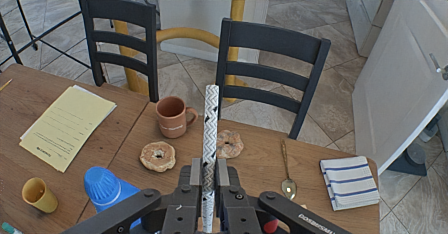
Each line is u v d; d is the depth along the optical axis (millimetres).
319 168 691
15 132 685
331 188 637
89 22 1052
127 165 659
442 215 1294
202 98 1892
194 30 1782
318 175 675
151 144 677
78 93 816
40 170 613
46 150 654
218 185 136
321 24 2815
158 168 635
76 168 634
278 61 2256
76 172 626
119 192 378
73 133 702
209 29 1985
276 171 679
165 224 92
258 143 738
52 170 619
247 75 1002
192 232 89
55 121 722
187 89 1944
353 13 2846
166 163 644
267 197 123
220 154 686
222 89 1040
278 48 910
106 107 785
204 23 1957
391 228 1267
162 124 684
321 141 1693
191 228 92
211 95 163
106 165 652
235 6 1434
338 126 1792
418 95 1014
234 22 875
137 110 790
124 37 1067
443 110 1811
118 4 979
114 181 369
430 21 963
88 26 1059
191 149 710
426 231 1230
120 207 107
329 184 646
